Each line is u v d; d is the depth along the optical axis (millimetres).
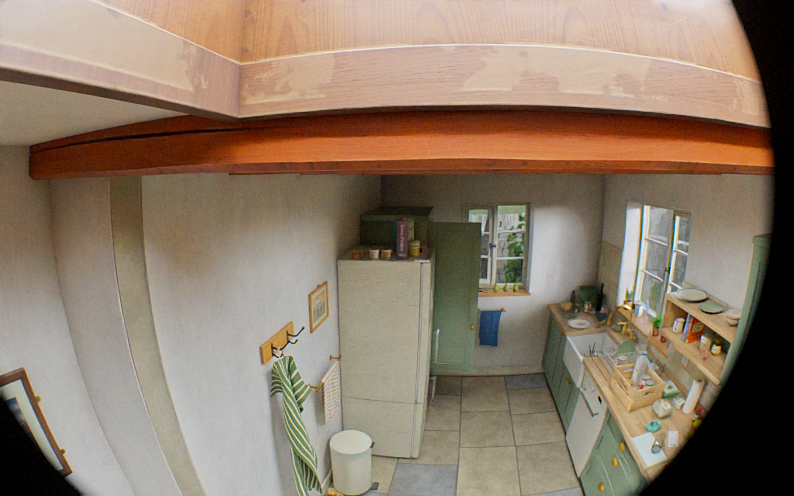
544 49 426
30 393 616
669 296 1649
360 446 2108
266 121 567
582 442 1921
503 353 3886
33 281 763
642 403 1475
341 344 2611
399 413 2522
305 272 2057
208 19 440
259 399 1453
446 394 3600
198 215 1160
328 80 496
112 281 793
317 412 2132
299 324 1948
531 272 3806
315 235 2220
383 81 478
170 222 1021
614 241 3221
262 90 519
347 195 2883
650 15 380
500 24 441
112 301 799
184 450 903
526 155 481
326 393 2079
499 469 2217
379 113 526
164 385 897
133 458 856
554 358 3271
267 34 519
